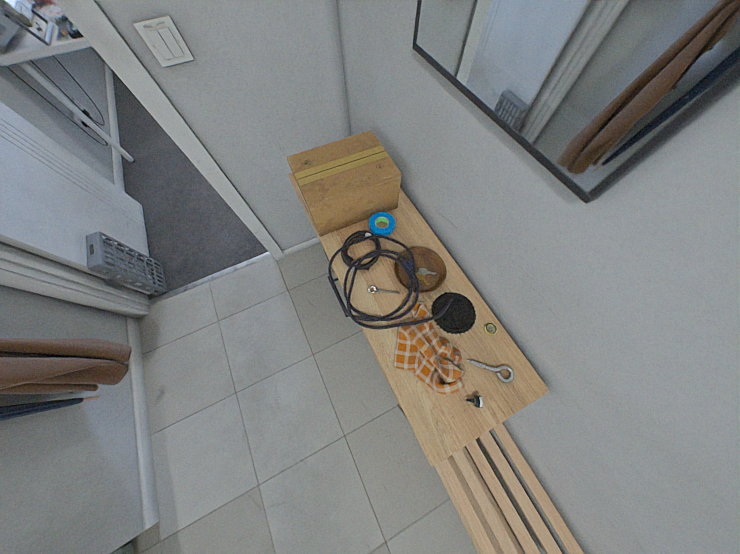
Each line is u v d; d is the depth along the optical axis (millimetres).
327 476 1124
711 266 246
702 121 213
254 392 1273
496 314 636
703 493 350
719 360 271
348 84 858
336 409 1237
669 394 334
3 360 712
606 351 393
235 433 1197
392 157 792
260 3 628
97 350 949
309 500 1089
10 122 1113
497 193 458
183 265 1586
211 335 1398
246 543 1032
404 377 560
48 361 800
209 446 1176
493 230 510
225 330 1408
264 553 1019
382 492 1098
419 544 1027
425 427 519
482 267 602
